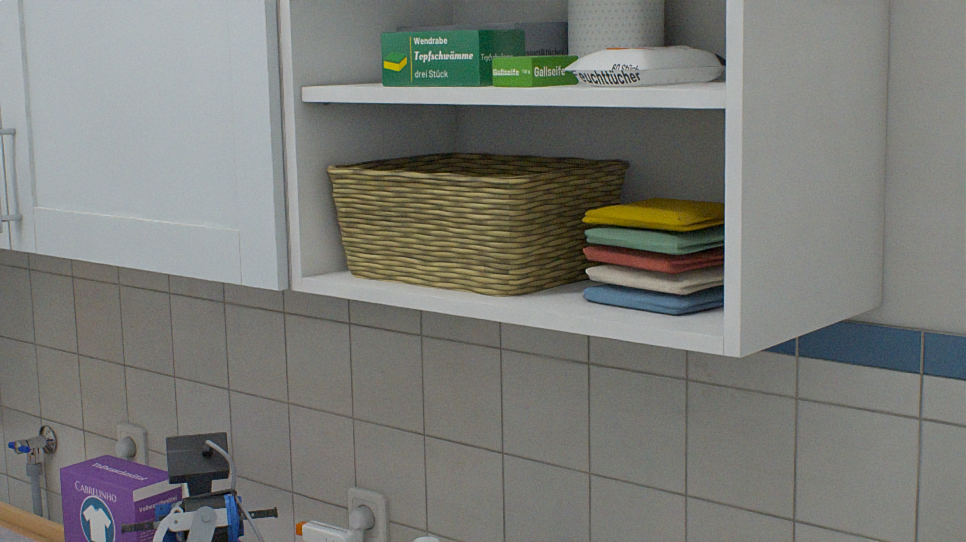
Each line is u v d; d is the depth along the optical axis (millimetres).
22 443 2637
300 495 2205
